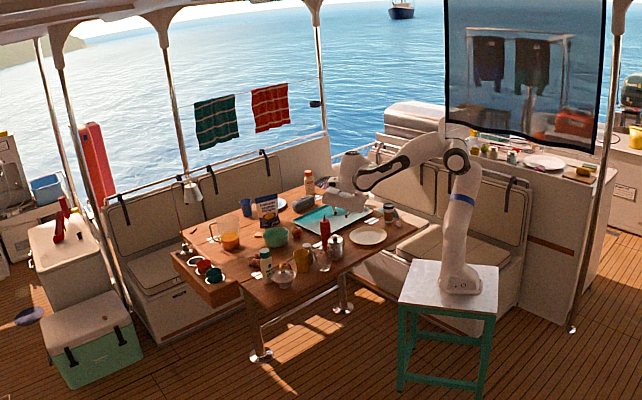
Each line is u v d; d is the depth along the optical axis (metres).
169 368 2.518
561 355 2.313
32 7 1.006
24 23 1.588
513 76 2.384
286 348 2.647
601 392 2.005
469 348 2.491
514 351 2.411
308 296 3.136
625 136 3.601
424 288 2.071
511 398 2.093
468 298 1.962
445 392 2.203
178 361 2.575
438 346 2.541
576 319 2.574
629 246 3.254
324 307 3.004
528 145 4.356
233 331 2.826
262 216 2.532
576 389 2.061
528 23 2.191
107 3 1.610
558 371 2.205
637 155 3.180
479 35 2.415
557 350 2.356
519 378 2.212
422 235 2.876
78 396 2.283
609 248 3.272
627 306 2.594
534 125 2.331
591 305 2.673
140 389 2.352
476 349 2.475
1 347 2.672
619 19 1.752
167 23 2.727
